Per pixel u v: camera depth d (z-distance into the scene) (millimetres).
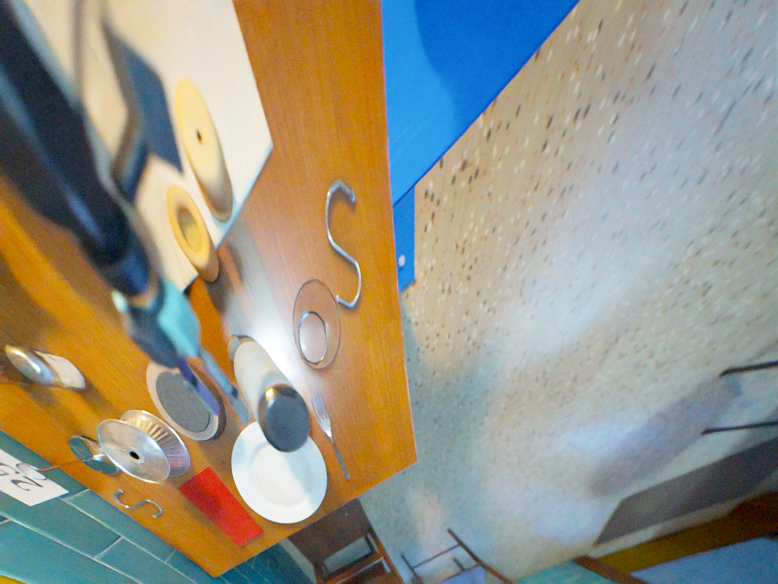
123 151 184
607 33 762
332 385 471
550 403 1241
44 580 413
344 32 316
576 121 809
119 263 183
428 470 1356
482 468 1409
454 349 1024
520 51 385
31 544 422
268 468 547
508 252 904
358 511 982
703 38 806
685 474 1715
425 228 835
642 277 1031
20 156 153
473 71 383
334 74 323
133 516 592
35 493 384
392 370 473
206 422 430
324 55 318
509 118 778
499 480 1486
